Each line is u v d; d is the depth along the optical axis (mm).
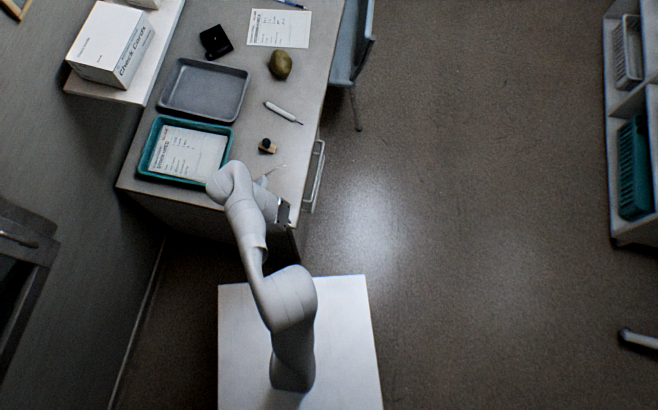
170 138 1752
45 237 1302
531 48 2599
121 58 1251
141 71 1336
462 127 2451
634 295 2101
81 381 1768
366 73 2618
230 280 2247
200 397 2075
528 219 2250
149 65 1342
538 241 2210
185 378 2107
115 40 1266
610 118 2293
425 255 2221
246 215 1168
